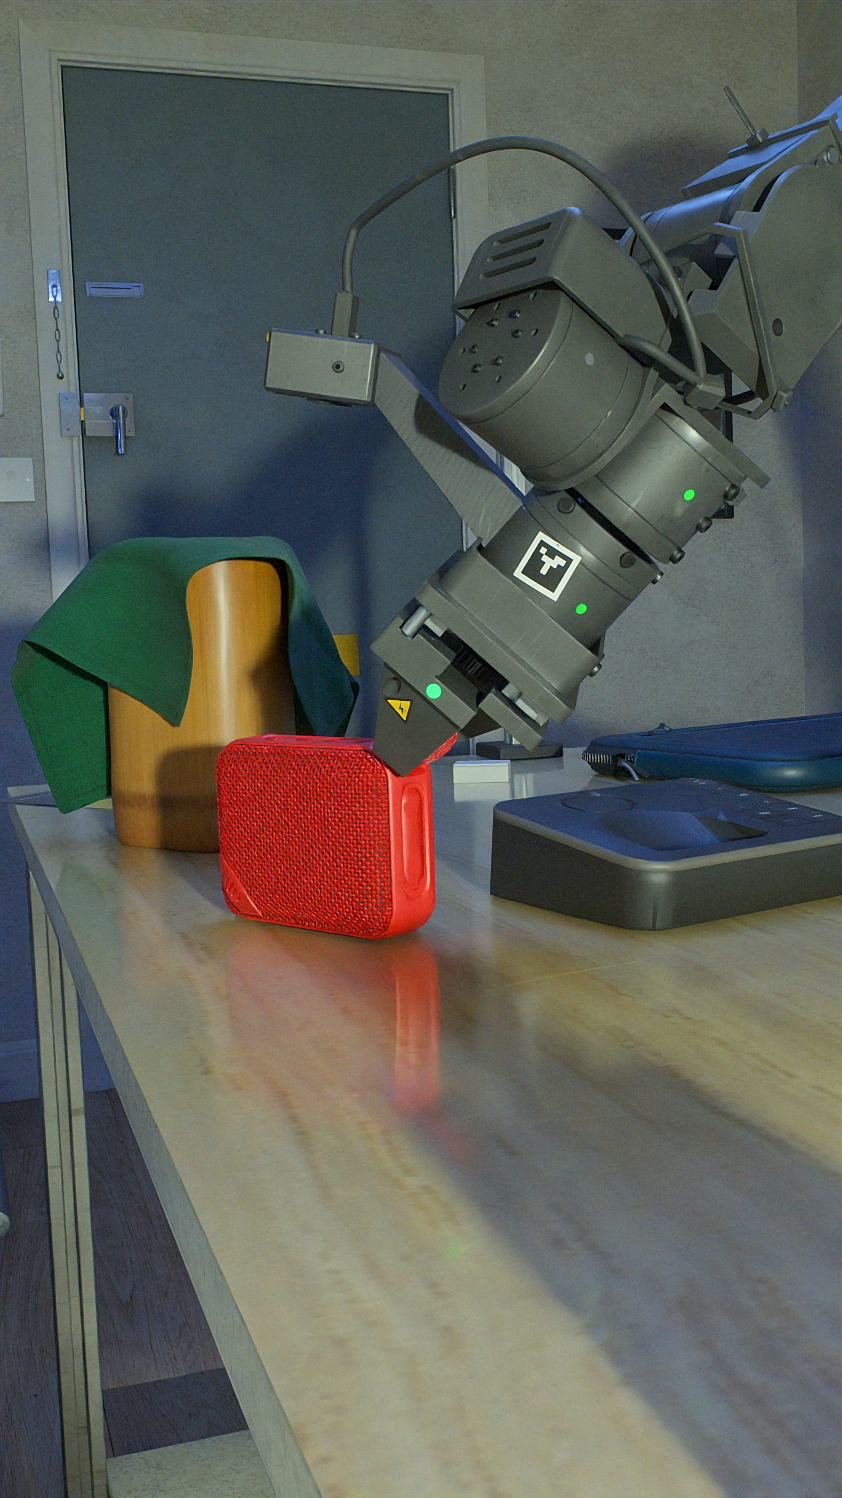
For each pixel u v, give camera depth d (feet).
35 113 9.123
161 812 2.767
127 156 9.373
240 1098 1.341
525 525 1.762
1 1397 5.920
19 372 9.272
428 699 1.738
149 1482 4.019
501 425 1.617
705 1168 1.137
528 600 1.708
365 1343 0.885
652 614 10.744
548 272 1.567
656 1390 0.821
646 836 2.129
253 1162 1.184
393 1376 0.846
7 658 9.388
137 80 9.355
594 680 10.645
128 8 9.297
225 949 1.940
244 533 9.793
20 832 3.368
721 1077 1.351
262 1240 1.036
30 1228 7.558
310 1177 1.148
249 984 1.752
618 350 1.630
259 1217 1.076
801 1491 0.724
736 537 10.903
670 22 10.418
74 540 9.399
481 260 1.691
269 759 2.013
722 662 10.950
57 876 2.539
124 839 2.857
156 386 9.542
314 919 1.988
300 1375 0.851
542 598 1.750
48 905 2.547
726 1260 0.978
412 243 9.984
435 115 9.962
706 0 10.489
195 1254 1.106
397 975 1.769
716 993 1.637
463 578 1.713
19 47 9.087
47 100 9.139
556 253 1.572
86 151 9.295
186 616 2.589
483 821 3.002
